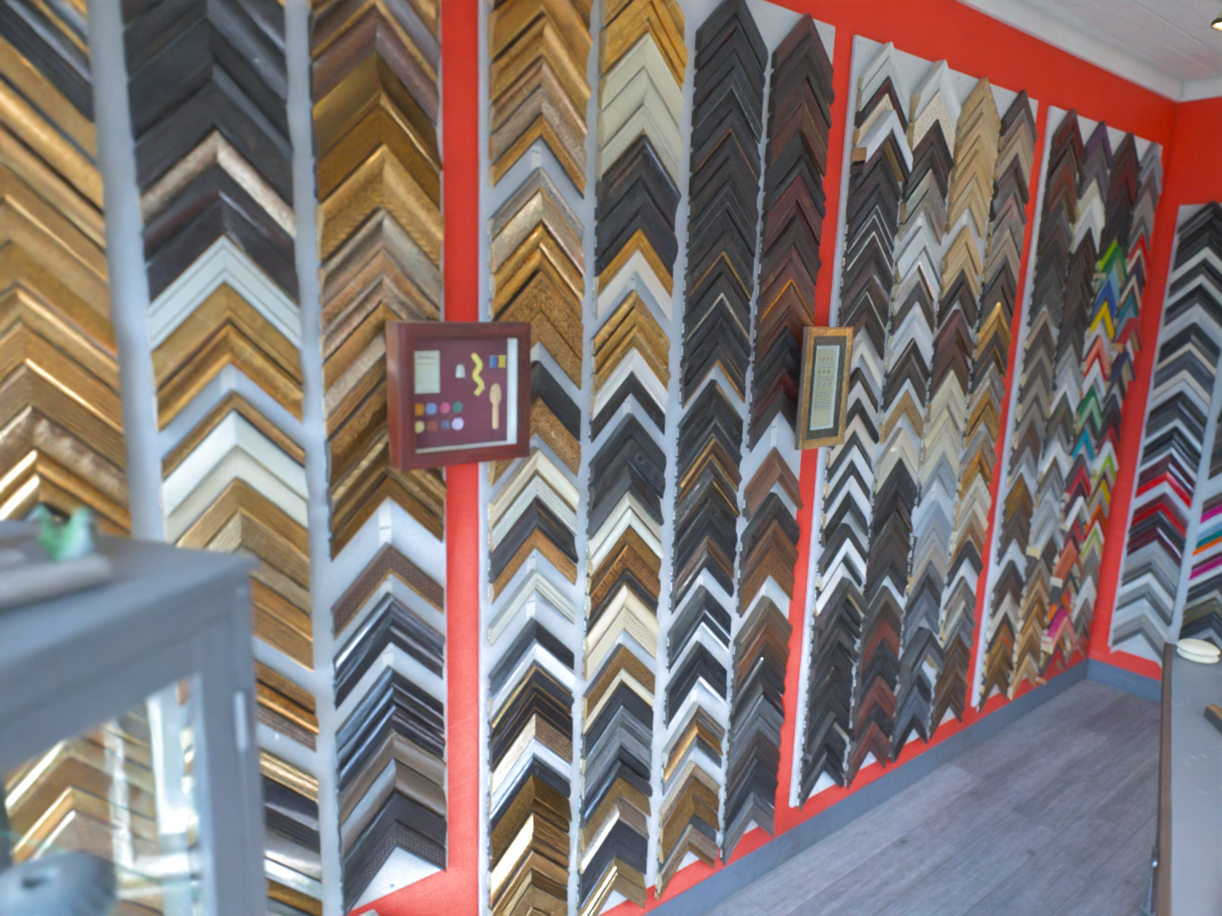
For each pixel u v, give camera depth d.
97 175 1.176
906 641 2.855
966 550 3.011
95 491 1.249
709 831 2.352
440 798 1.732
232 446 1.351
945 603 3.033
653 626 2.052
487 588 1.749
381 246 1.458
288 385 1.393
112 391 1.238
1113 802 3.063
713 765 2.339
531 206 1.632
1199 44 3.014
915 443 2.712
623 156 1.750
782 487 2.289
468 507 1.699
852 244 2.296
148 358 1.278
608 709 2.008
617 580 1.953
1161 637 3.781
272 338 1.372
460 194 1.567
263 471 1.400
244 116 1.282
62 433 1.204
